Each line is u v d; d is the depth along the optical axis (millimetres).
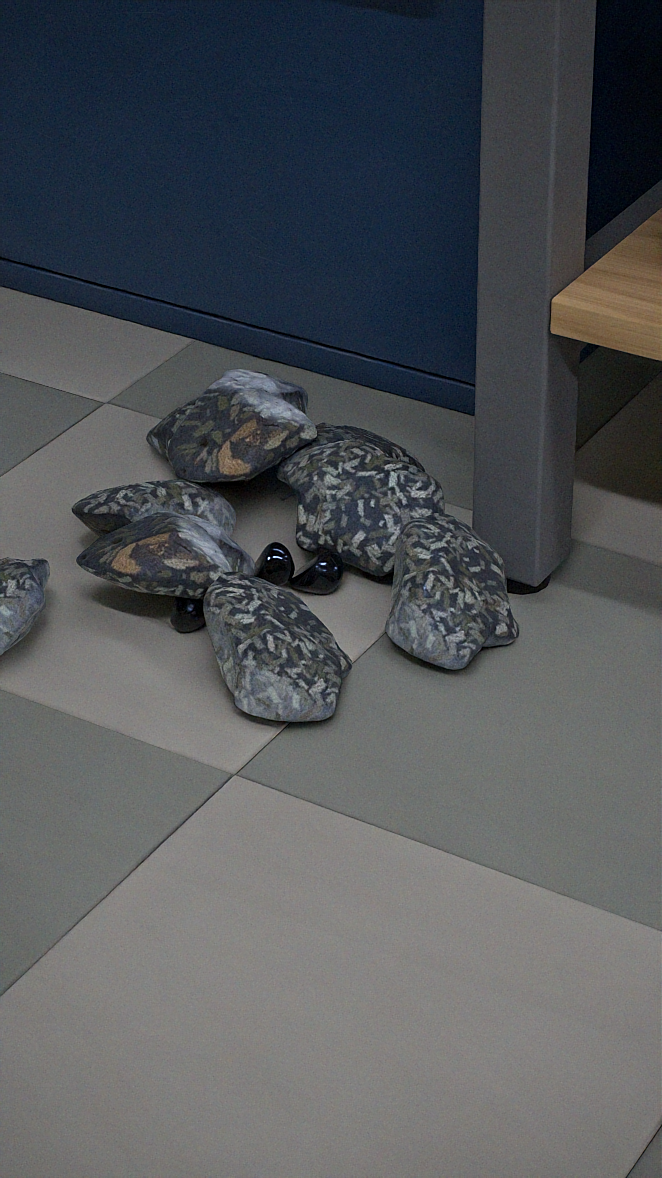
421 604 1369
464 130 1530
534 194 1303
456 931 1195
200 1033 1136
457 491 1552
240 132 1624
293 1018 1144
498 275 1340
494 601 1388
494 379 1375
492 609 1387
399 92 1543
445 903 1212
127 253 1728
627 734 1330
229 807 1280
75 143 1705
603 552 1488
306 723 1343
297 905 1212
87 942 1191
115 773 1306
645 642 1405
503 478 1405
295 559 1485
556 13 1245
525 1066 1115
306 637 1342
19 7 1674
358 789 1292
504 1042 1129
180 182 1672
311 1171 1062
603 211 1656
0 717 1350
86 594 1455
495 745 1323
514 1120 1087
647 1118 1087
